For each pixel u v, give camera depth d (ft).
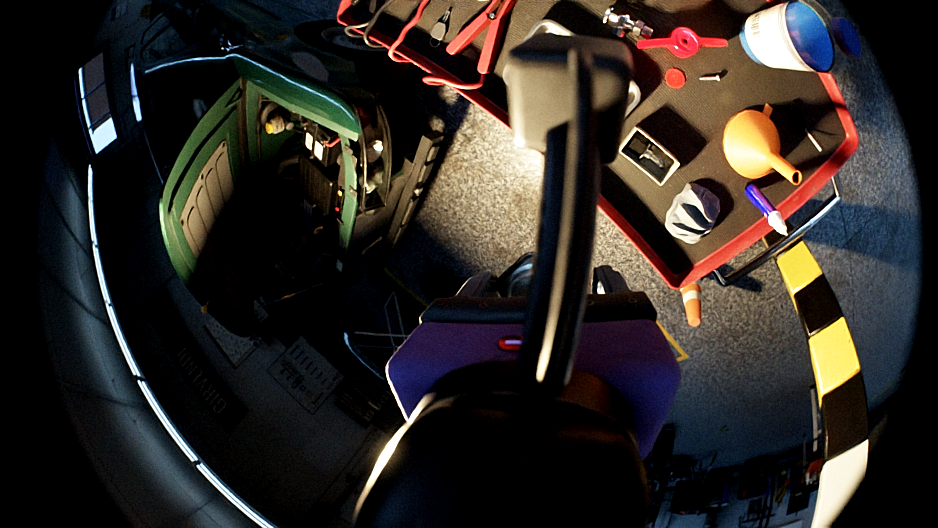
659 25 0.809
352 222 3.826
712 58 0.759
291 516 7.234
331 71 2.593
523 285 0.507
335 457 10.661
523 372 0.179
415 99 4.739
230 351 10.442
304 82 2.314
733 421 5.320
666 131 1.123
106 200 6.356
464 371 0.221
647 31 0.815
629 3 0.809
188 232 1.921
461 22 1.244
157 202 10.478
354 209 3.586
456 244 6.573
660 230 1.446
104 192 5.892
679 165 1.182
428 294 8.084
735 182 1.034
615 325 0.271
